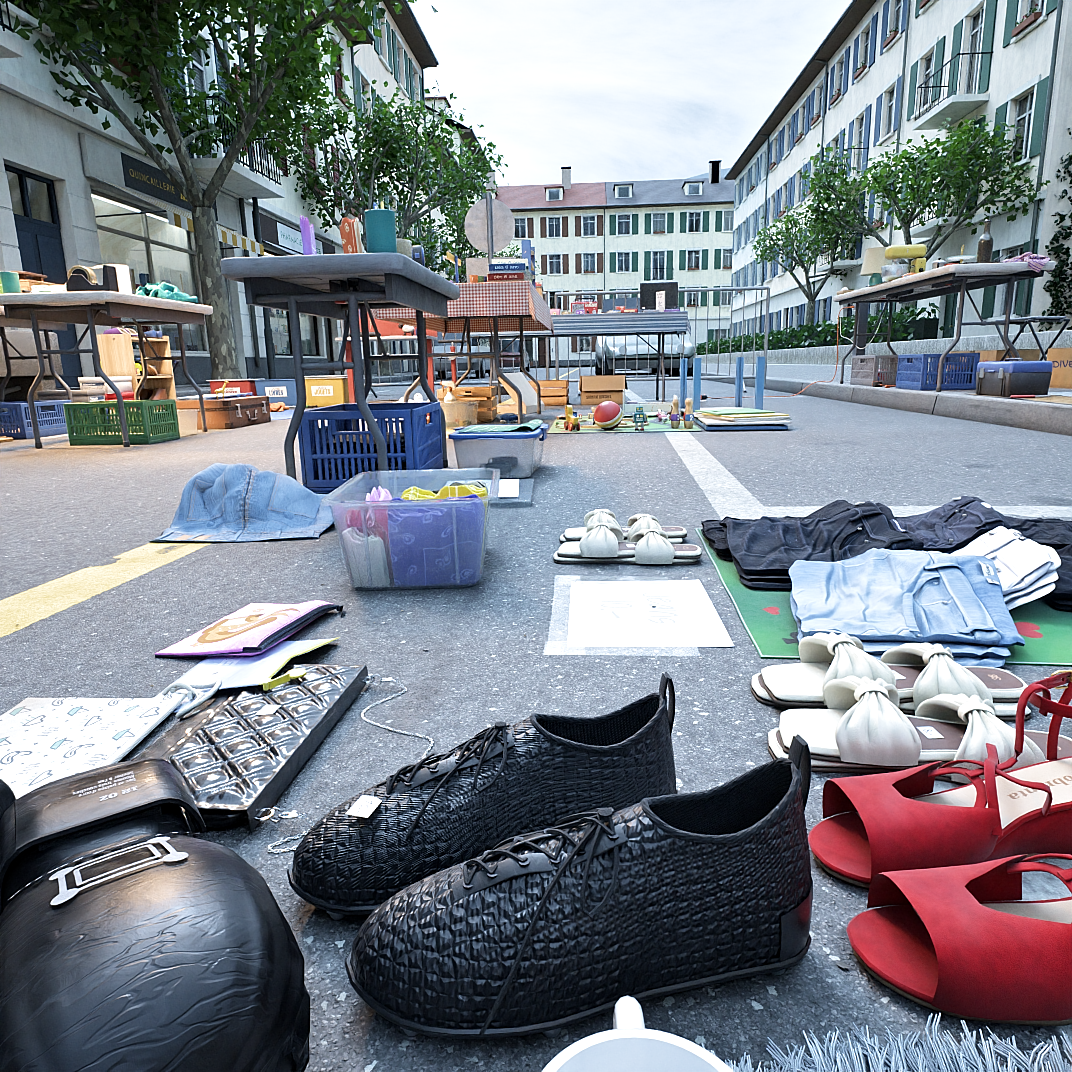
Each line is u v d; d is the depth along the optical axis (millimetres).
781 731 684
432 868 481
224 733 688
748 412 3919
